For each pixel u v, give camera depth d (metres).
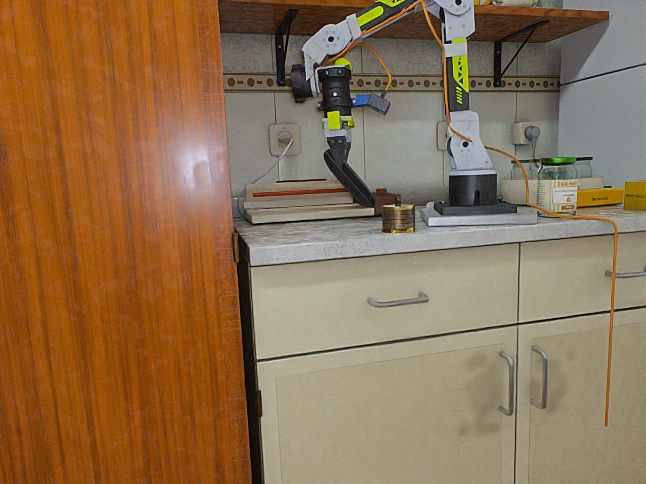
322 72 0.947
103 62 0.643
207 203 0.704
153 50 0.656
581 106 1.364
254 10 1.053
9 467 0.682
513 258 0.881
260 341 0.776
